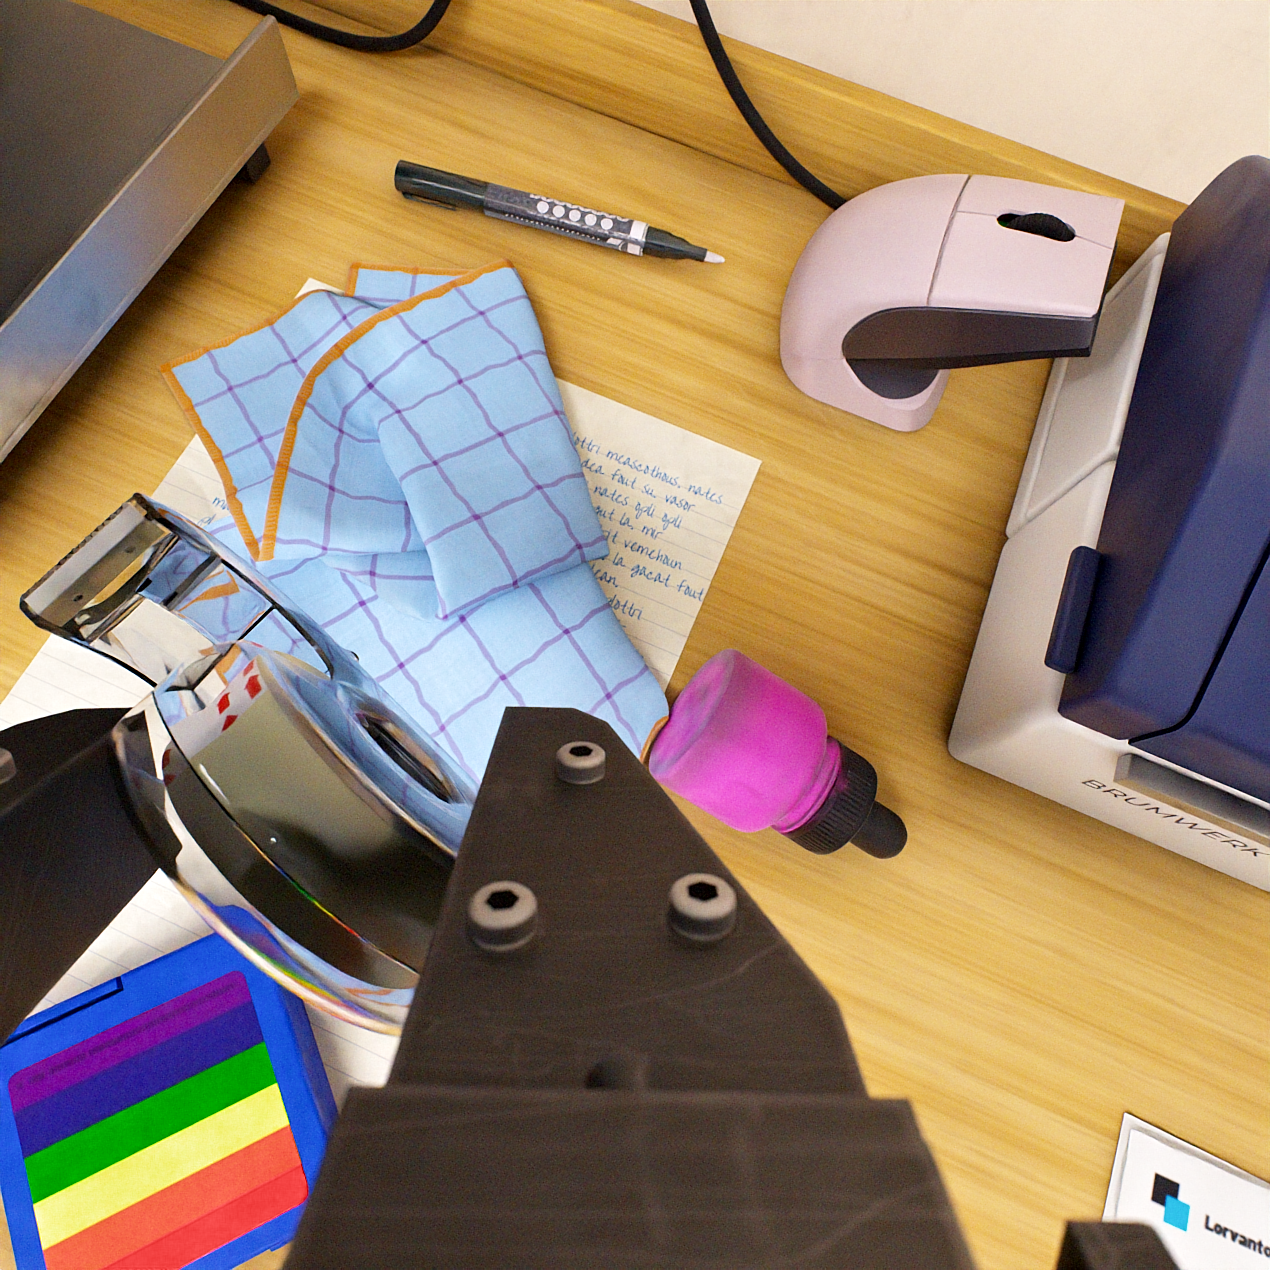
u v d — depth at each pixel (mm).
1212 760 216
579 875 81
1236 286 229
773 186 391
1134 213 338
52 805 100
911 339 303
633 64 368
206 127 309
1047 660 228
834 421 348
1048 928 284
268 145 377
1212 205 267
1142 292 293
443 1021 63
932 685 311
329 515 285
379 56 401
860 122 350
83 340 296
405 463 294
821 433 346
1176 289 266
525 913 71
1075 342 281
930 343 301
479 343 325
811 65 369
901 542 331
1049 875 290
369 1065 255
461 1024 63
